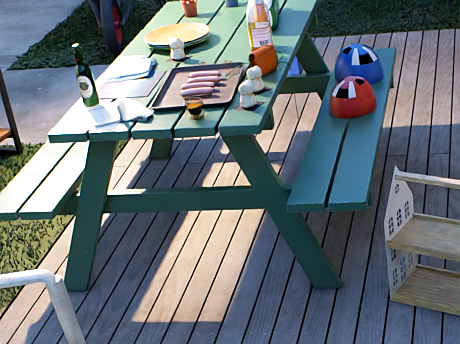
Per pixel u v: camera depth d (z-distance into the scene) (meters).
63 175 3.643
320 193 3.255
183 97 3.386
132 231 4.105
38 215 3.408
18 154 5.001
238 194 3.440
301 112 5.036
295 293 3.527
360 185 3.271
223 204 3.471
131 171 4.644
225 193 3.447
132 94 3.472
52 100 5.656
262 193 3.378
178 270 3.774
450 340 3.166
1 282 2.530
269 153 4.632
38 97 5.732
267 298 3.521
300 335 3.295
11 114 4.883
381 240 3.785
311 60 4.357
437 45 5.684
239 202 3.456
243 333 3.346
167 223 4.129
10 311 3.660
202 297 3.581
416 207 3.984
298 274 3.639
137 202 3.527
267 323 3.381
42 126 5.308
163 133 3.165
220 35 3.967
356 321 3.326
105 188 3.475
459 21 6.014
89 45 6.473
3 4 7.788
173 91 3.451
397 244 3.278
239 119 3.150
